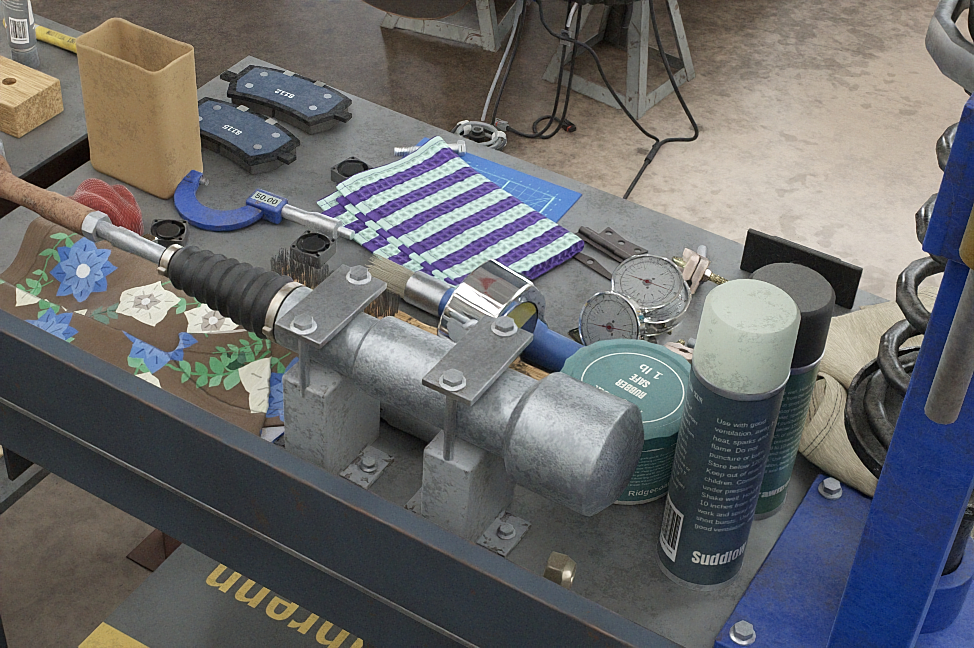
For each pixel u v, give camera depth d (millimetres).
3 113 1623
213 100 1569
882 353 987
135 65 1381
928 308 1306
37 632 2125
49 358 1170
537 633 1032
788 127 3245
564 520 1176
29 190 1236
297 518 1109
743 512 1084
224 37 3397
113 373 1156
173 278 1173
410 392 1080
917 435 882
